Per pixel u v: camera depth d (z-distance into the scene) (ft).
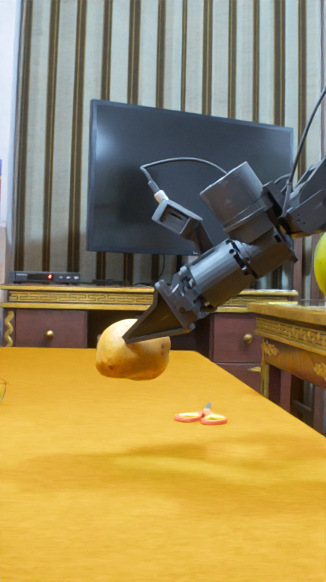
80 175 11.320
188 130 9.924
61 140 11.287
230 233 2.900
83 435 3.445
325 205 2.901
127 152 9.514
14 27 10.741
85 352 7.683
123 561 1.864
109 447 3.201
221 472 2.811
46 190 11.297
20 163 11.276
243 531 2.117
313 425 9.602
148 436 3.463
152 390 4.987
